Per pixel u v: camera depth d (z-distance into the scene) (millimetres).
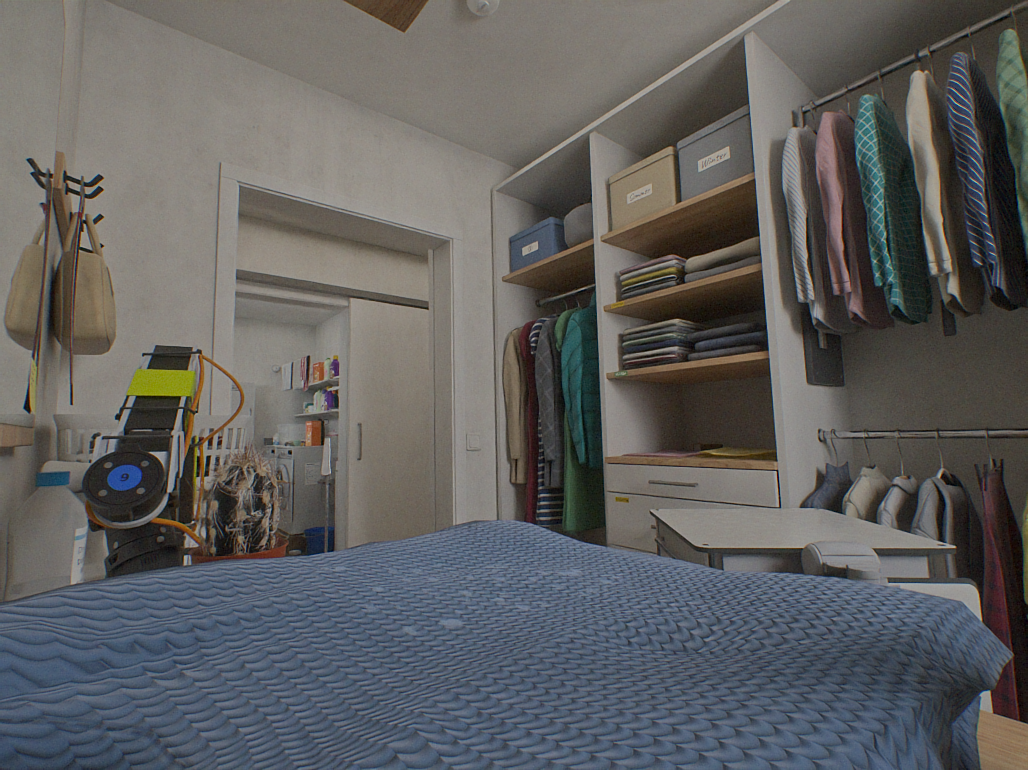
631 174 1917
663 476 1664
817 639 155
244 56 1846
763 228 1466
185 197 1688
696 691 126
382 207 2131
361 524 3382
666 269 1797
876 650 139
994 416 1442
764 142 1498
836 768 92
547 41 1804
